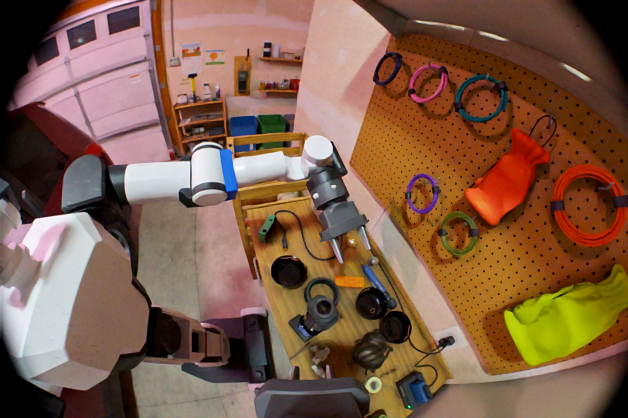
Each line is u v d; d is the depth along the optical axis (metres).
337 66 0.763
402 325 0.608
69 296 0.094
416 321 0.646
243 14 1.290
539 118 0.170
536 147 0.186
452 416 0.302
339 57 0.725
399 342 0.535
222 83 1.925
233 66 1.806
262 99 2.378
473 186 0.373
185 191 0.319
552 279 0.208
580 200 0.145
